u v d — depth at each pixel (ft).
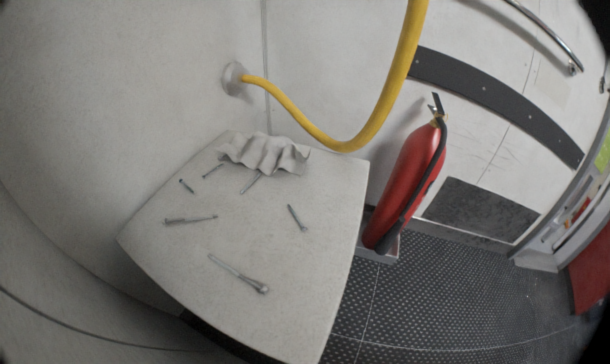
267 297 0.692
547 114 0.719
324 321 0.615
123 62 0.669
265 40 1.816
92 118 0.618
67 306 0.245
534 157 1.081
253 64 1.839
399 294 2.031
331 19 1.448
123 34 0.581
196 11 0.939
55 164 0.458
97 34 0.440
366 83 1.764
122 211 0.934
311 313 0.642
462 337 1.337
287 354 0.521
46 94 0.315
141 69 0.799
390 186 1.844
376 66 1.602
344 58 1.681
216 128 1.656
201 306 0.640
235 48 1.493
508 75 0.887
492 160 1.504
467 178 1.825
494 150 1.428
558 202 0.932
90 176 0.682
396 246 2.385
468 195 1.936
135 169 0.984
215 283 0.723
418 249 2.491
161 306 1.345
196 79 1.242
